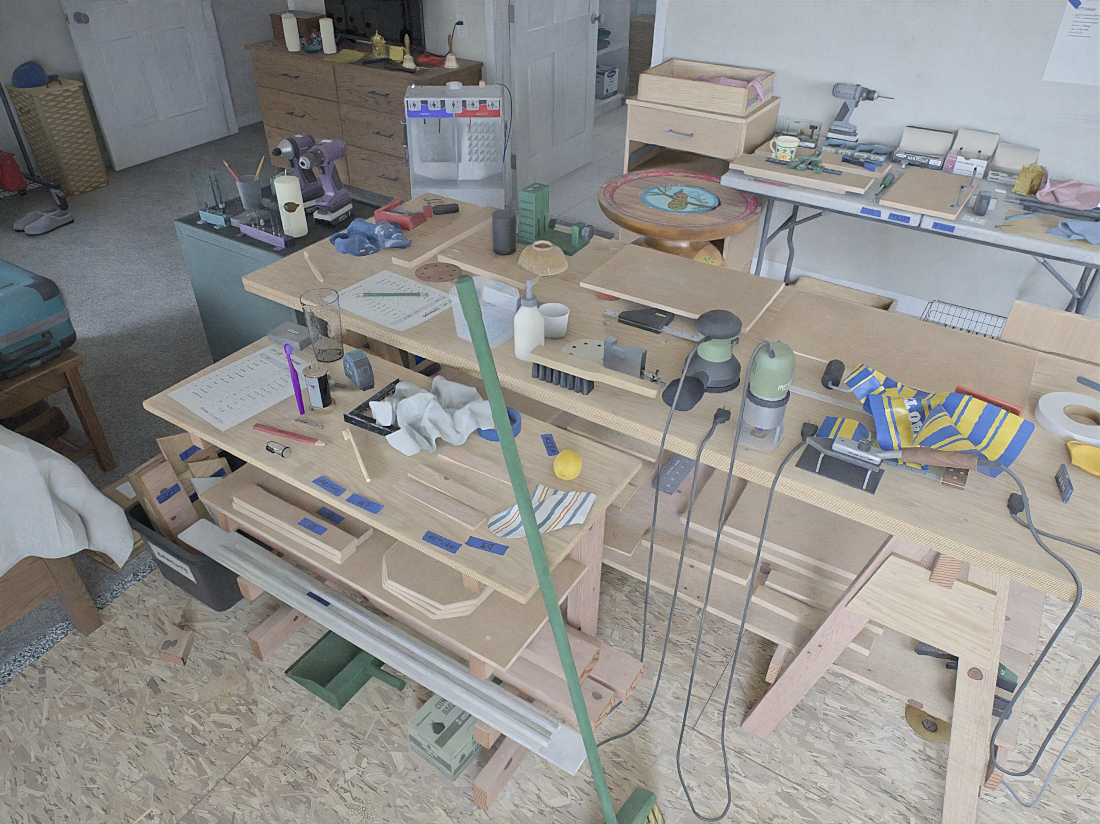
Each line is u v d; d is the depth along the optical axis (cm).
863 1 322.1
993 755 147.2
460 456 155.4
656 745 192.7
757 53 354.2
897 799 182.5
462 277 105.1
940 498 139.0
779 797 182.5
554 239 224.3
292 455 155.8
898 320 190.4
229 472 238.4
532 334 169.4
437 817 177.7
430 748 183.1
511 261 215.8
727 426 155.5
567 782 184.8
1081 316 174.9
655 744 192.9
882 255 368.5
